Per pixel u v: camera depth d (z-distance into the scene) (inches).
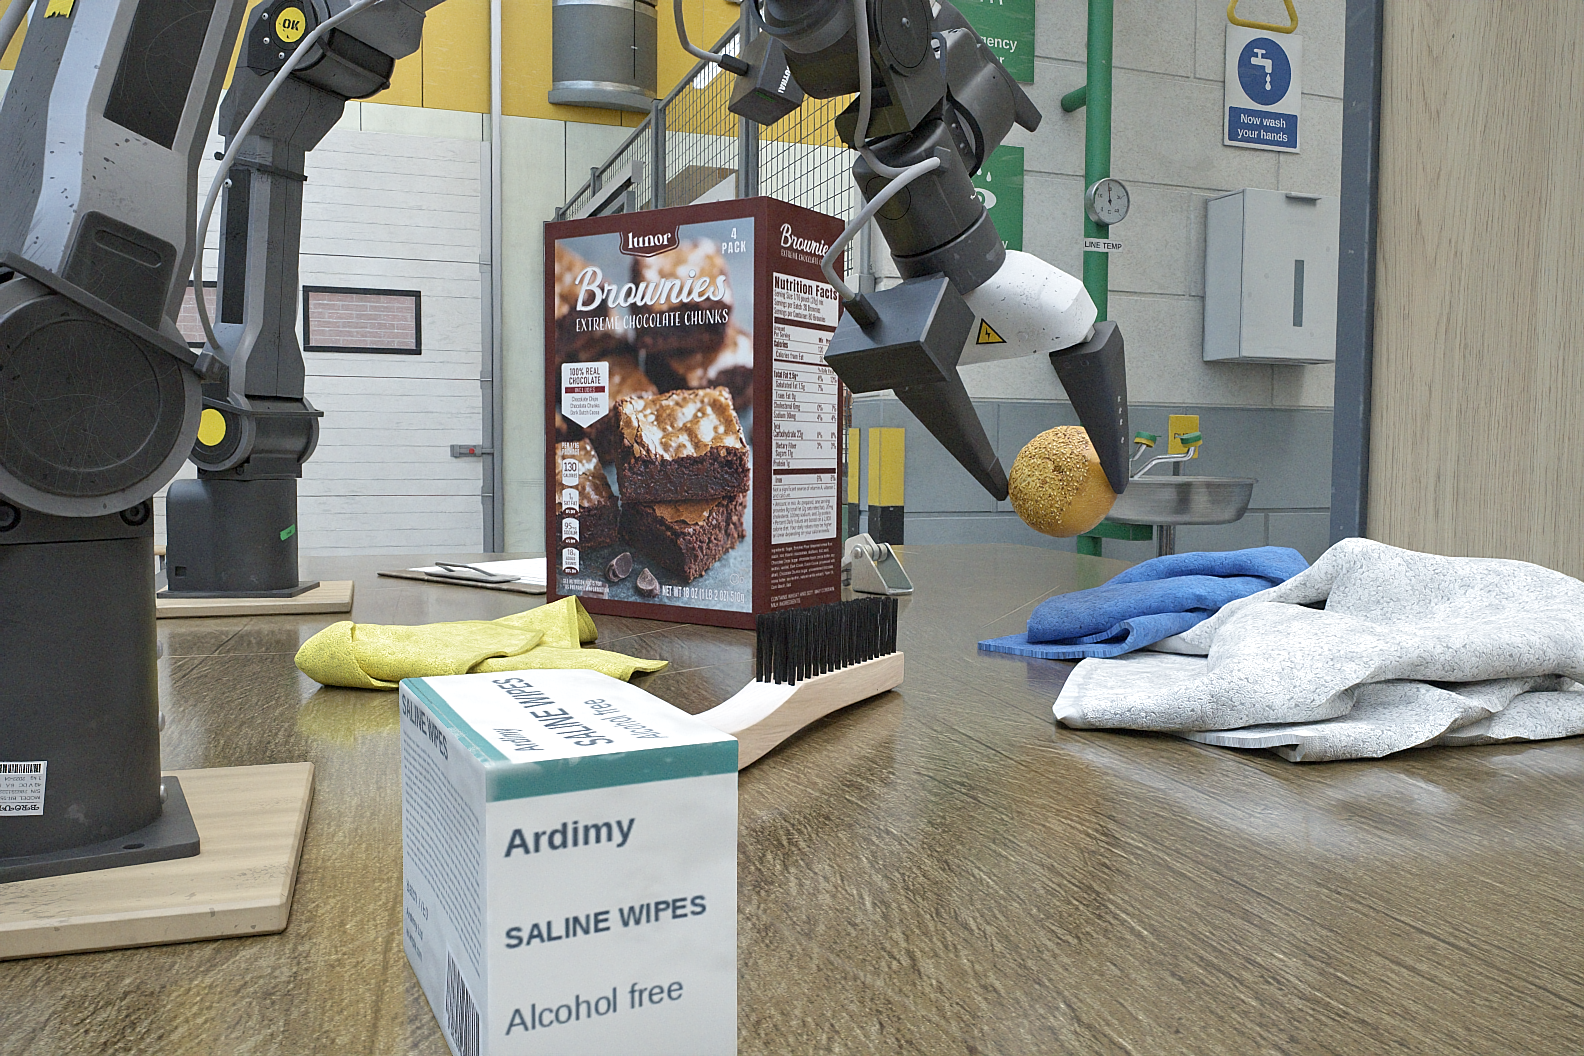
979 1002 10.61
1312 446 107.81
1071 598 29.61
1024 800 16.77
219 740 19.75
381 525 290.37
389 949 11.61
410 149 287.26
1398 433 48.62
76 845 12.78
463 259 292.94
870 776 17.95
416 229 288.86
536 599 38.44
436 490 294.18
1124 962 11.46
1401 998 10.70
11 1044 9.64
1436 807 16.52
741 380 32.01
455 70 291.94
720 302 32.24
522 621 28.29
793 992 10.78
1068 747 19.79
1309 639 20.14
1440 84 46.41
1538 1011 10.44
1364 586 23.68
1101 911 12.73
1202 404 103.70
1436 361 46.85
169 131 13.45
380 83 35.82
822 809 16.29
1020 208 96.20
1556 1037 9.97
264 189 34.76
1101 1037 9.98
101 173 12.56
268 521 35.59
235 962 11.27
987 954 11.63
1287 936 12.08
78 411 12.28
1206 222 102.31
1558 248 41.98
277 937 11.86
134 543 13.31
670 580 33.60
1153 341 101.49
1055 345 26.89
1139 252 100.46
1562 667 20.47
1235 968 11.33
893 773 18.13
